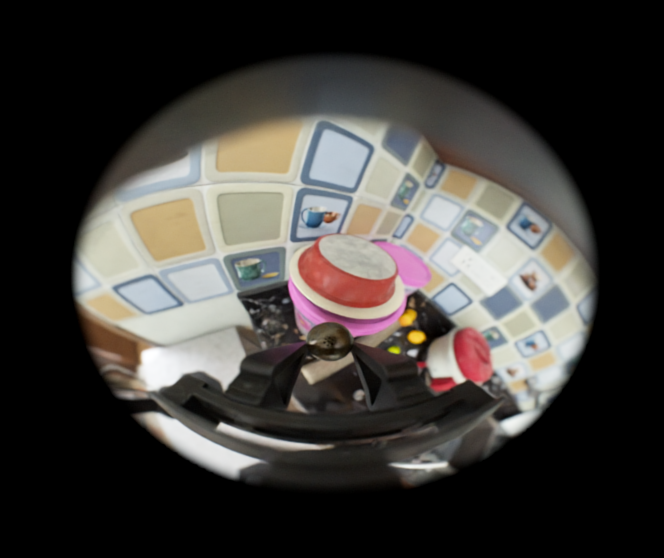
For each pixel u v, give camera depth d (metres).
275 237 0.253
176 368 0.167
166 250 0.116
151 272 0.109
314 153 0.147
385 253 0.283
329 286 0.203
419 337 0.428
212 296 0.252
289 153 0.130
